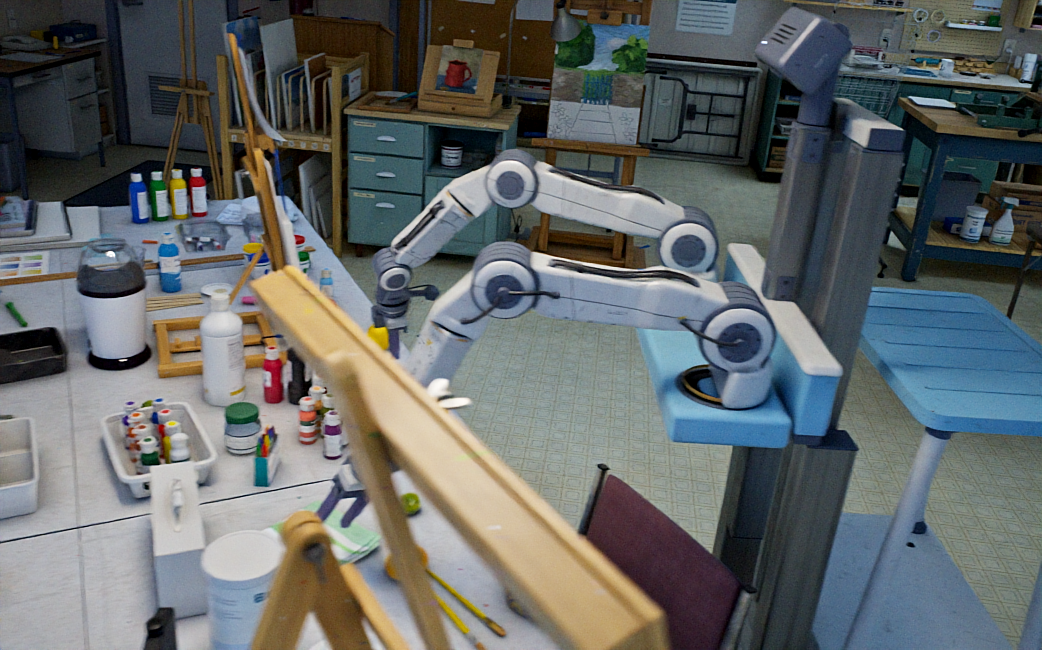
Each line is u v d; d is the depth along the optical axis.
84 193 5.537
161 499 1.474
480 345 4.022
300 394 2.008
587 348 4.073
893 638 1.631
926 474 1.354
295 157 5.155
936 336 1.566
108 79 6.423
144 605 1.429
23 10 5.918
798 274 1.454
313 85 4.592
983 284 5.224
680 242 1.596
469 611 1.470
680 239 1.594
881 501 3.132
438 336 1.295
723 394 1.295
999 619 2.624
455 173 4.648
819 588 1.510
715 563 1.477
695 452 3.336
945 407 1.328
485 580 1.540
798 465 1.435
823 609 1.688
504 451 3.249
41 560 1.506
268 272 2.641
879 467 3.332
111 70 6.450
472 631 1.429
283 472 1.784
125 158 6.318
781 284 1.459
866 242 1.332
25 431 1.772
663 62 7.274
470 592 1.511
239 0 6.154
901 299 1.715
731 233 5.756
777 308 1.441
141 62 6.403
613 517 1.663
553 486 3.072
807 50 1.267
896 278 5.211
